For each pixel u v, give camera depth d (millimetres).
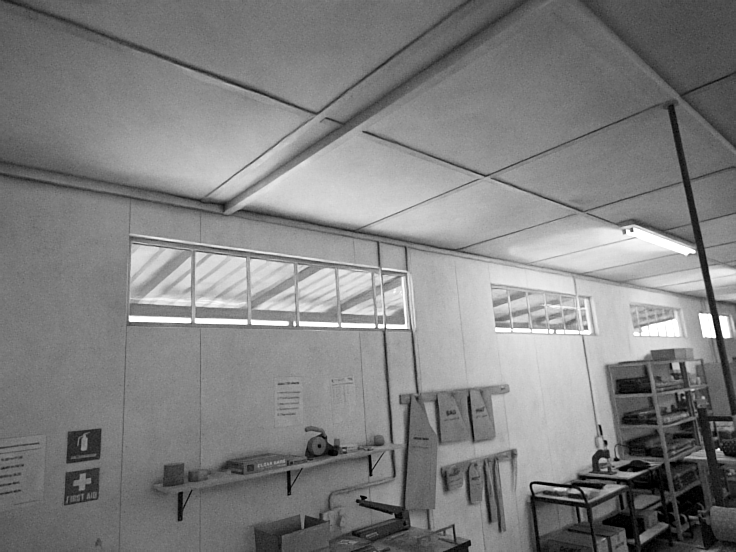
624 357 6538
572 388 5487
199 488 2667
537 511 4617
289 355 3197
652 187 3249
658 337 7472
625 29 1698
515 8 1565
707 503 5001
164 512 2531
